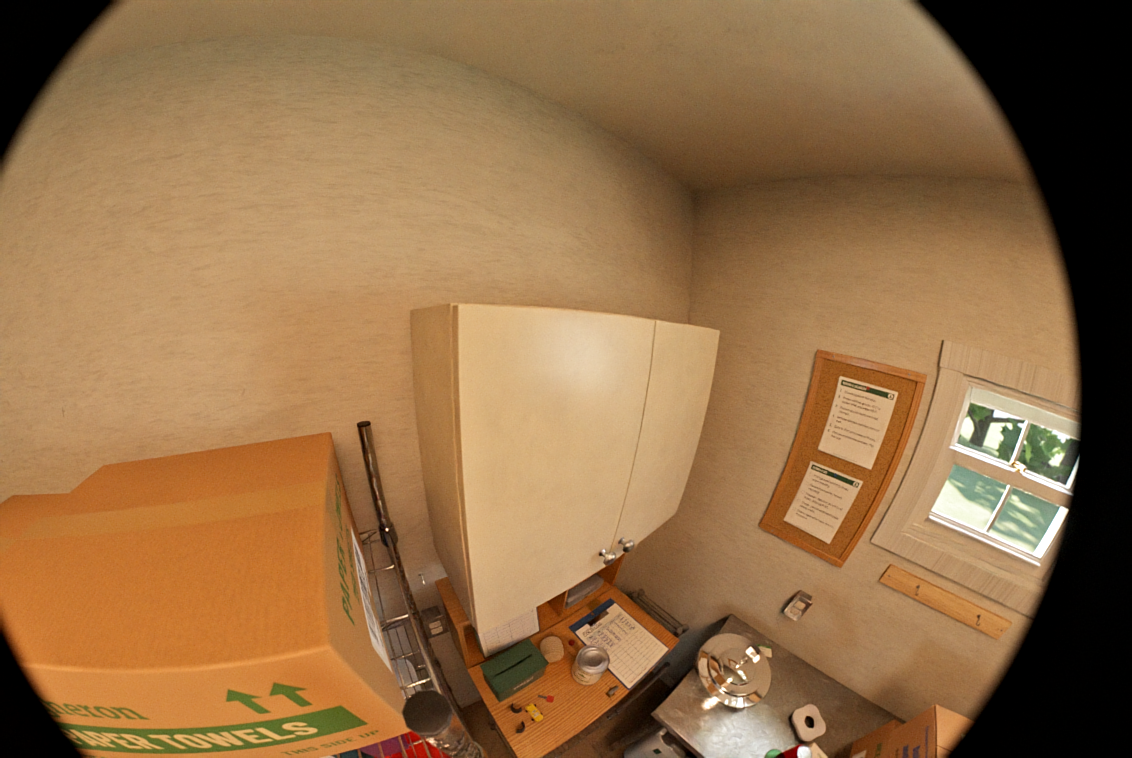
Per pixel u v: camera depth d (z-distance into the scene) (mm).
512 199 490
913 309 288
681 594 1031
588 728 837
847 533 460
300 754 88
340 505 305
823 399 557
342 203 342
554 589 470
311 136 273
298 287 346
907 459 325
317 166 298
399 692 189
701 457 971
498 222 491
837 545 483
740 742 298
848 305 458
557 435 352
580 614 850
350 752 180
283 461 270
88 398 151
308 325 371
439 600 664
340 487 347
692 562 995
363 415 456
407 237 416
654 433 494
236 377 321
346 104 277
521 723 462
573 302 638
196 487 184
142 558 85
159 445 251
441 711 79
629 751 603
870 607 329
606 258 659
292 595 119
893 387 364
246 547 141
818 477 569
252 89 180
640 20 195
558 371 325
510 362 288
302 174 291
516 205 498
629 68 317
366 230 377
